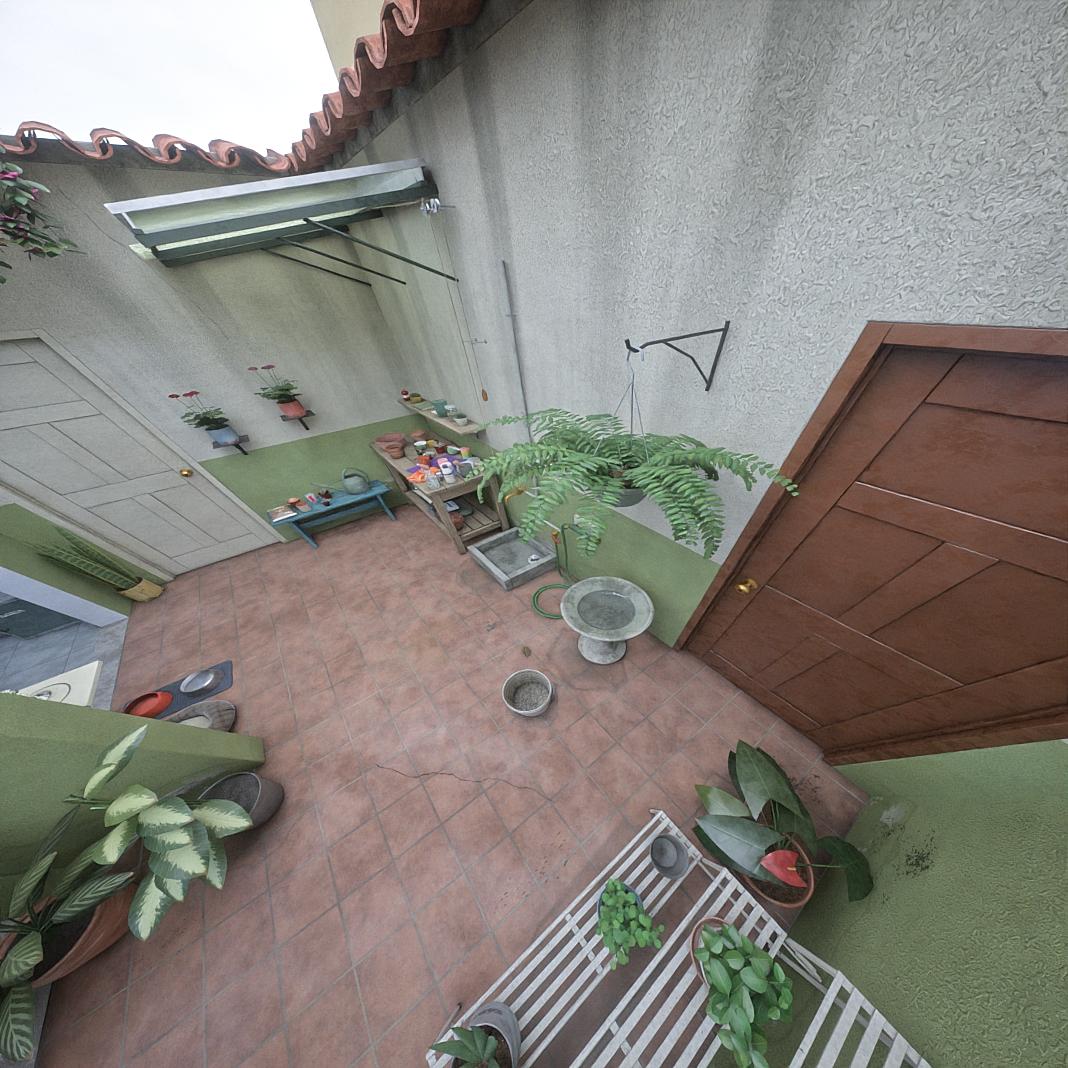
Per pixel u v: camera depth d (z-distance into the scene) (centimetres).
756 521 106.4
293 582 262.8
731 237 70.7
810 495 94.1
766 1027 92.7
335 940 118.0
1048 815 84.4
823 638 119.5
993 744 91.1
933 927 82.5
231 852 137.8
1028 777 89.3
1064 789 84.3
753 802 115.3
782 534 107.7
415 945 116.3
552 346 129.5
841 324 65.8
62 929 109.8
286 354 223.5
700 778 150.4
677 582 158.2
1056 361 53.4
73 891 109.1
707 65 59.5
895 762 121.3
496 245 121.0
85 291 166.5
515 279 123.7
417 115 113.8
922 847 103.5
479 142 102.1
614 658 195.0
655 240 81.7
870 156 52.4
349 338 237.0
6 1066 97.3
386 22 82.7
